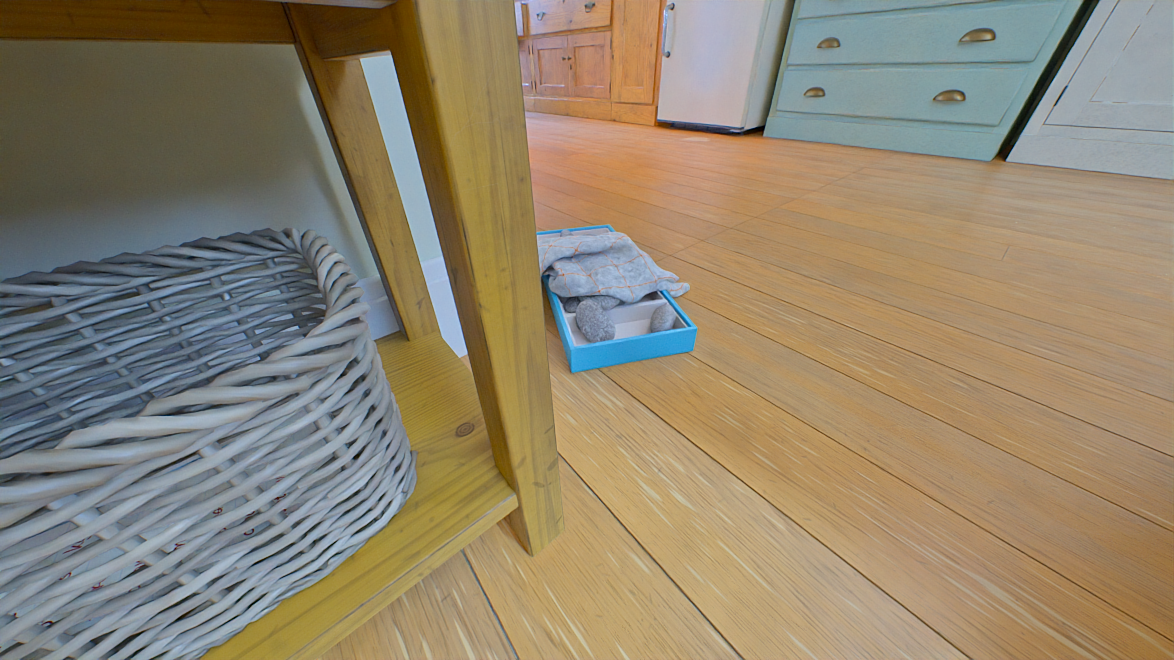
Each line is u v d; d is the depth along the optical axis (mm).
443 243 170
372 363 206
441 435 298
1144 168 1240
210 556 169
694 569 299
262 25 245
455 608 280
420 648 261
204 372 286
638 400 453
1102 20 1206
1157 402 435
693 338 512
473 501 252
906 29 1510
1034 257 758
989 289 655
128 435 124
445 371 361
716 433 409
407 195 405
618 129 2404
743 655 255
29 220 255
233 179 312
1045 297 630
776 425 417
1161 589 283
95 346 246
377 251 342
